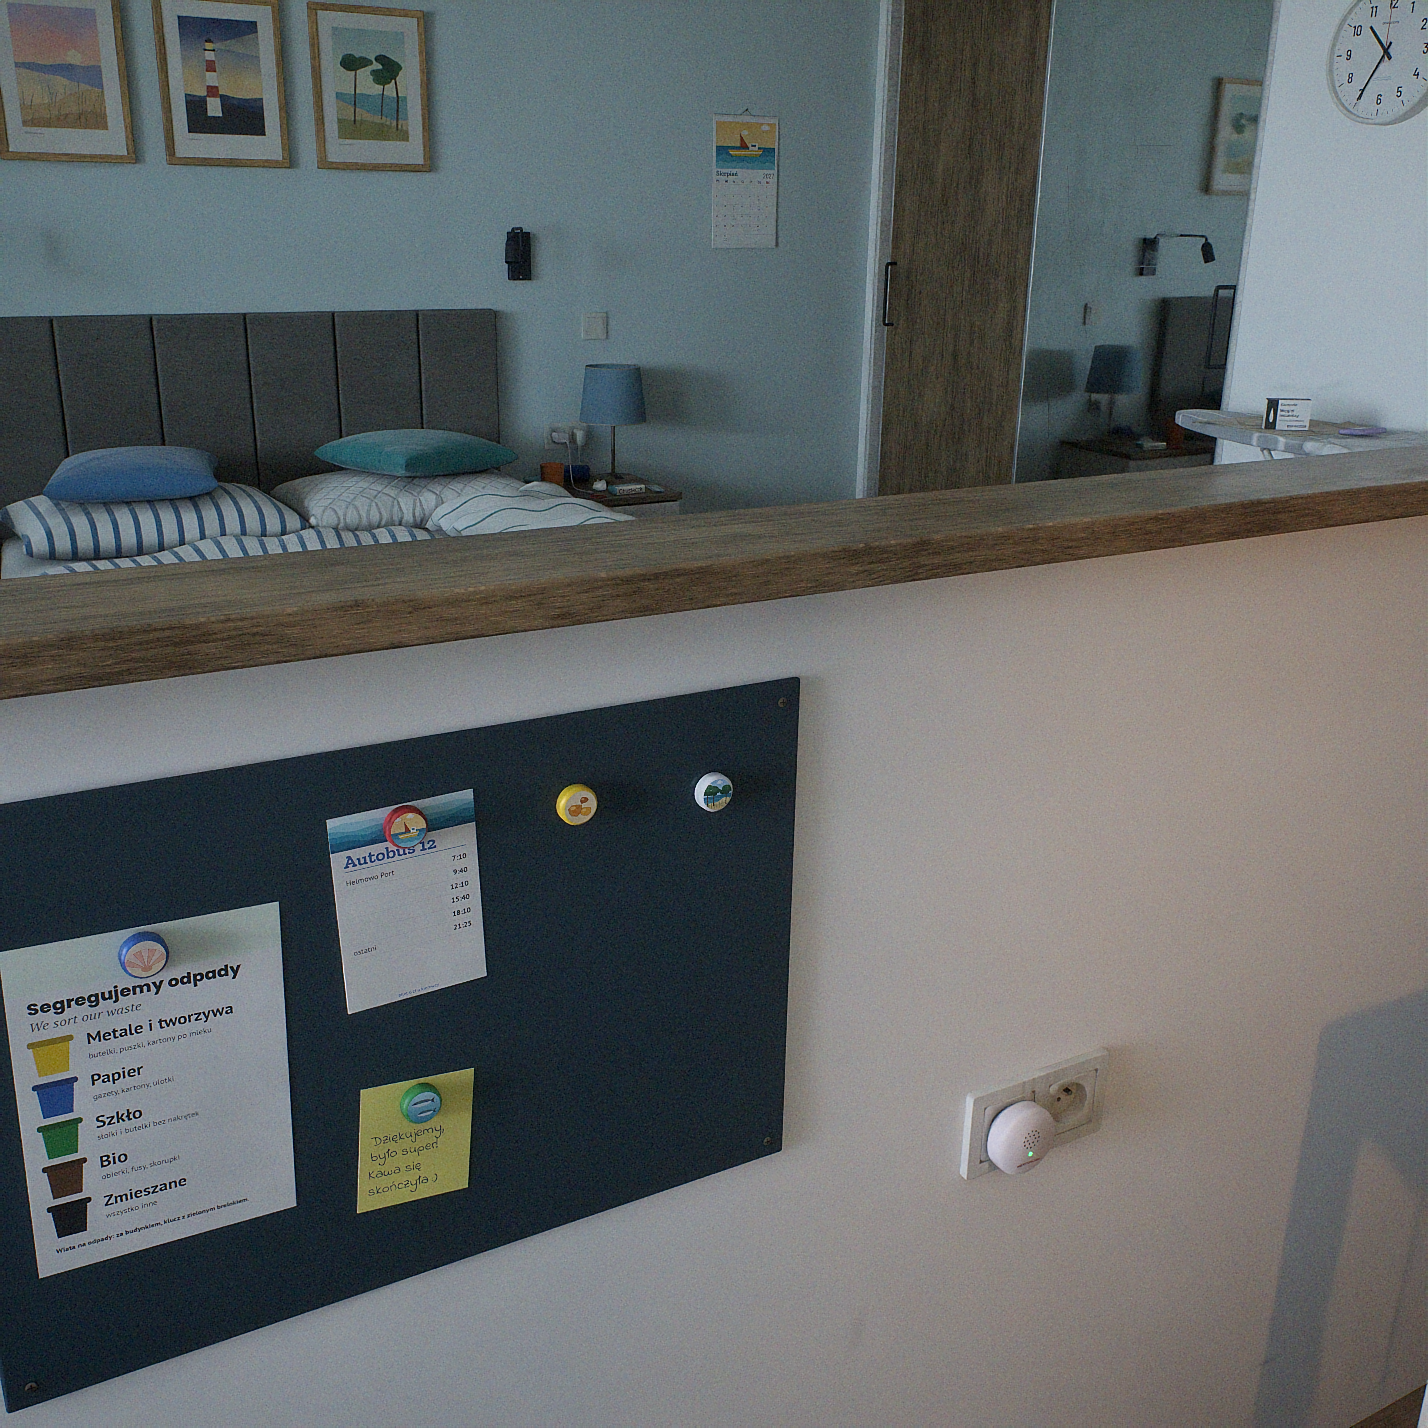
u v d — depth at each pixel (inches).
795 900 41.66
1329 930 55.37
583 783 36.71
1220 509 42.77
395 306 168.64
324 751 33.30
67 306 151.91
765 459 199.47
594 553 35.13
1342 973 56.67
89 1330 34.37
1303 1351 63.86
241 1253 35.80
